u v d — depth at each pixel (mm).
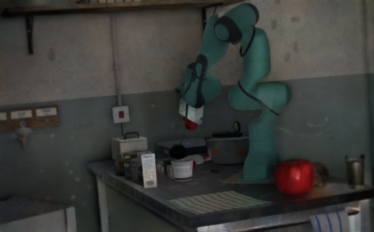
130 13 3777
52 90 3665
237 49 4023
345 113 4326
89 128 3756
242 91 2824
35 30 3604
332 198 2466
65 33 3661
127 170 3087
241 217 2343
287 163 2504
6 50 3561
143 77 3837
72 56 3686
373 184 4434
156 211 2784
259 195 2556
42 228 2720
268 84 2843
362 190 2512
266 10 4066
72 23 3669
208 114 3996
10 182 3632
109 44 3751
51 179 3708
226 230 2319
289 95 2842
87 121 3748
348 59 4297
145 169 2861
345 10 4257
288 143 4201
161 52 3861
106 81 3765
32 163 3664
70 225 2813
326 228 2390
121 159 3306
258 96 2829
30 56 3607
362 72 4343
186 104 3160
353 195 2496
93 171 3615
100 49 3736
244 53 2728
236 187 2745
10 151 3617
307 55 4191
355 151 4379
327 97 4268
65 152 3721
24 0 3569
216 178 2982
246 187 2729
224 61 4001
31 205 2914
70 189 3750
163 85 3883
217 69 3990
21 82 3604
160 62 3864
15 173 3637
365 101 4371
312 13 4177
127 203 3873
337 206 2514
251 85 2796
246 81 2802
